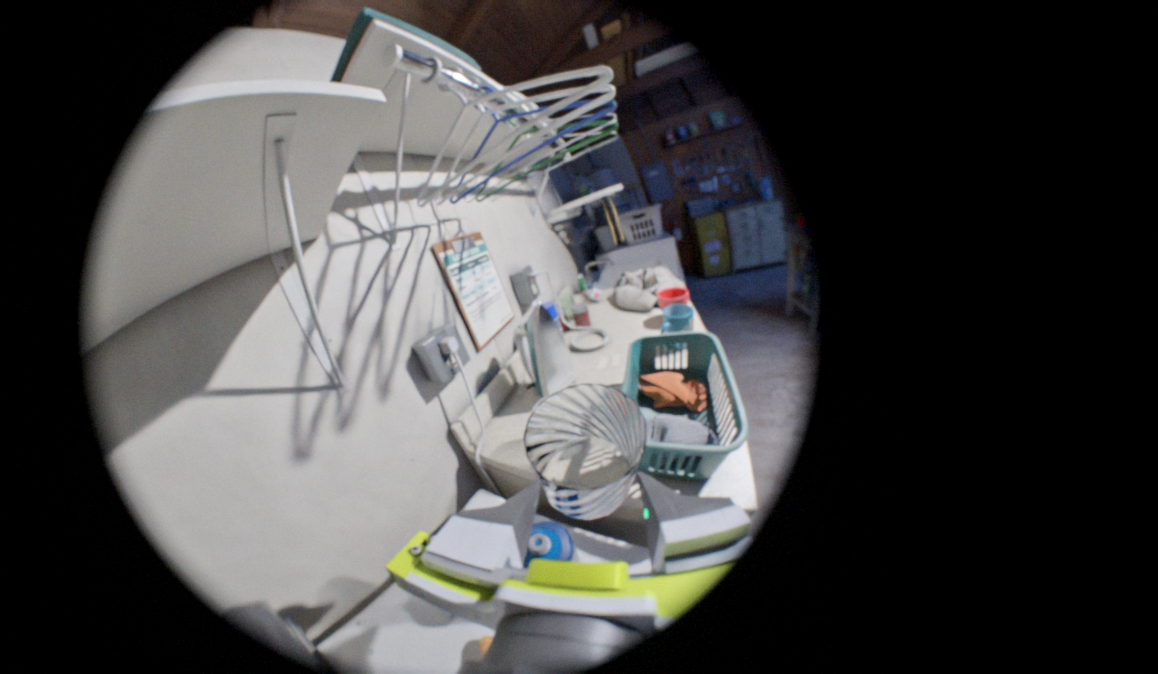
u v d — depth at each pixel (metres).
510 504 0.106
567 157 0.771
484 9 0.404
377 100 0.129
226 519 0.173
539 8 0.447
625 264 1.401
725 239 1.425
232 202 0.142
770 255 0.978
